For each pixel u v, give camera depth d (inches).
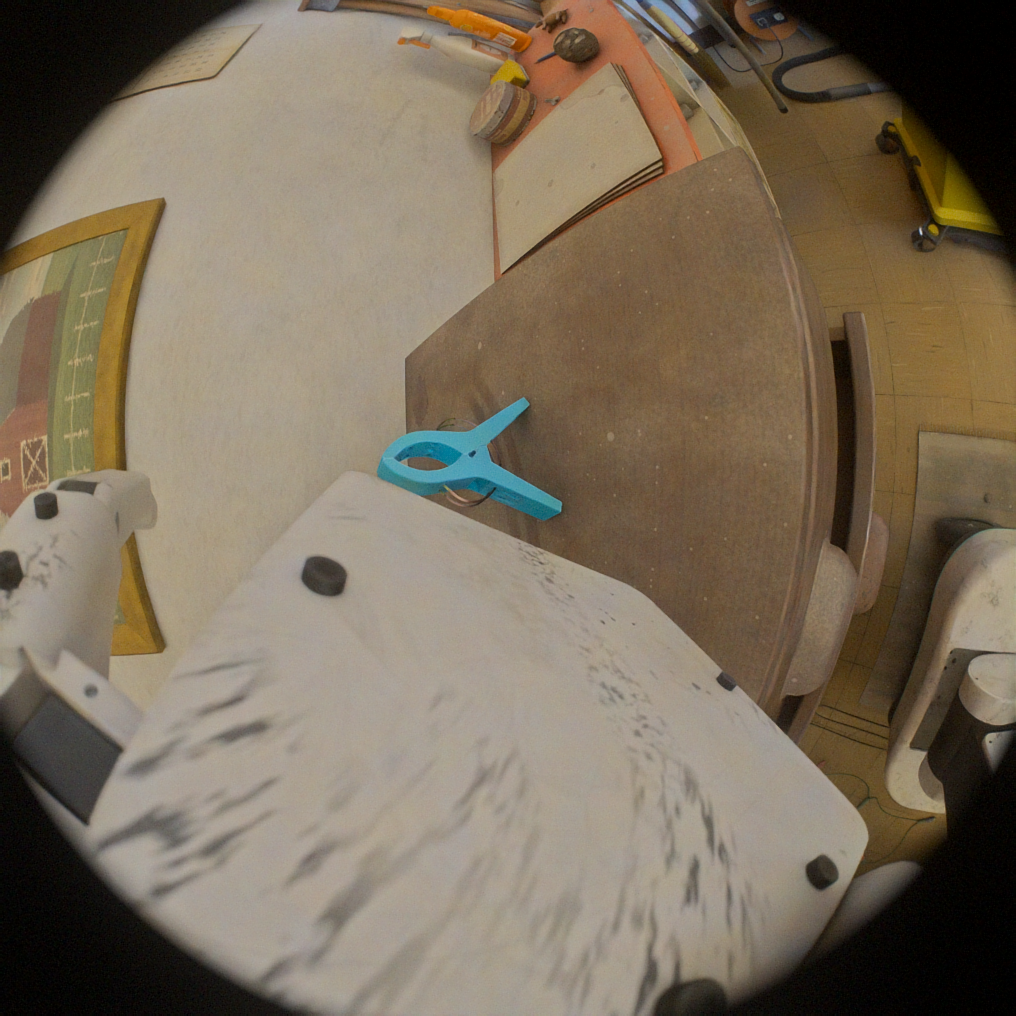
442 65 13.37
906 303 13.19
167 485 11.13
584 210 11.81
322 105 10.44
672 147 7.64
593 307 6.11
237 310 11.95
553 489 7.86
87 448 7.82
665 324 4.86
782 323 3.25
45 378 5.32
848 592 4.54
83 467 7.75
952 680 7.50
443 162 16.03
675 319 4.68
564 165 11.81
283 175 11.12
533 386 8.07
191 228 9.15
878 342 17.14
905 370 15.33
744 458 4.11
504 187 16.11
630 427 5.83
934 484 14.12
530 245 15.07
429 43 9.77
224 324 11.72
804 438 3.33
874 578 6.90
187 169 7.44
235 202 10.13
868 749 16.16
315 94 9.77
